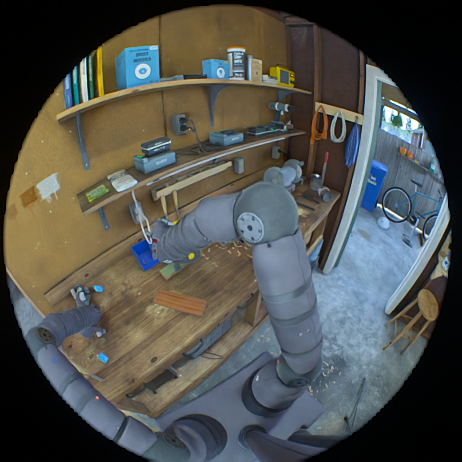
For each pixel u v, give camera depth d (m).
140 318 0.769
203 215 0.346
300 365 0.330
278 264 0.278
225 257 1.036
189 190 1.229
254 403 0.418
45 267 0.683
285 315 0.305
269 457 0.110
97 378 0.496
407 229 2.666
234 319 1.516
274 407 0.397
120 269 0.976
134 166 0.873
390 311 1.532
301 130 1.499
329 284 1.974
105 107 0.626
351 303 1.760
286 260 0.277
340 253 2.012
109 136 0.716
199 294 0.870
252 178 1.614
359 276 2.012
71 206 0.714
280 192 0.269
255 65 0.876
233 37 0.819
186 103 0.914
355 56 0.836
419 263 1.140
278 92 1.364
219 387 0.505
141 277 0.939
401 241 2.427
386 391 0.952
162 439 0.239
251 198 0.270
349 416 0.909
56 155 0.555
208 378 1.336
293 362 0.334
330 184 1.706
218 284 0.911
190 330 0.740
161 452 0.205
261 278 0.307
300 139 1.706
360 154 1.250
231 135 1.021
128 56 0.430
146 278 0.935
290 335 0.316
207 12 0.599
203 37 0.714
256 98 1.243
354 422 0.847
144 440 0.213
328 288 1.937
